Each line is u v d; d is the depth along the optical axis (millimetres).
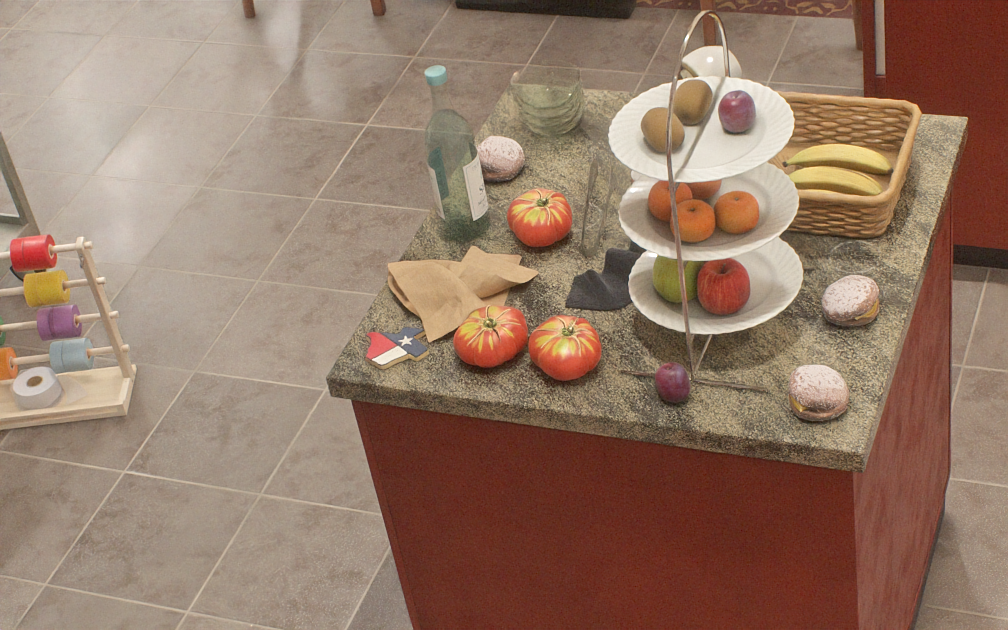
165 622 3681
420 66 5134
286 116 5039
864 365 2617
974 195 3947
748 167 2430
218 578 3751
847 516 2605
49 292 4064
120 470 4044
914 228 2833
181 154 4972
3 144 4382
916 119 2895
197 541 3841
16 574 3846
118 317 4150
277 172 4839
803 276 2785
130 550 3850
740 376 2638
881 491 2806
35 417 4202
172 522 3895
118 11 5631
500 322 2707
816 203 2799
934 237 2846
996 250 4094
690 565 2791
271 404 4137
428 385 2722
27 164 5047
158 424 4142
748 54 4935
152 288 4533
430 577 3037
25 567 3858
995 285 4083
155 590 3752
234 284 4496
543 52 5095
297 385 4174
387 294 2901
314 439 4028
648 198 2601
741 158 2457
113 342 4177
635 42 5064
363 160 4822
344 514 3838
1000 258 4105
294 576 3724
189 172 4900
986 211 3963
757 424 2558
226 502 3917
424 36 5253
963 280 4111
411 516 2949
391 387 2733
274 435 4057
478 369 2733
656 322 2626
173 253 4632
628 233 2576
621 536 2803
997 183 3907
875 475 2736
